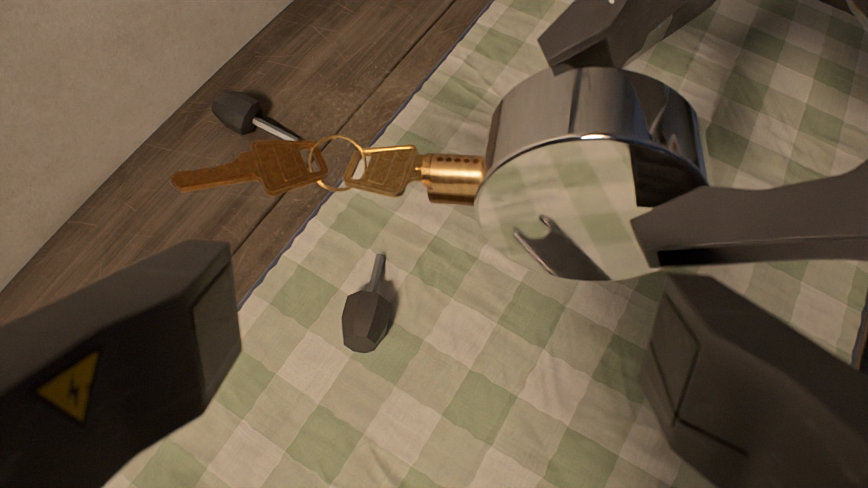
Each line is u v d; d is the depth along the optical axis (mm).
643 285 373
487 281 377
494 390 342
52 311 74
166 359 82
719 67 469
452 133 438
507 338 358
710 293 92
